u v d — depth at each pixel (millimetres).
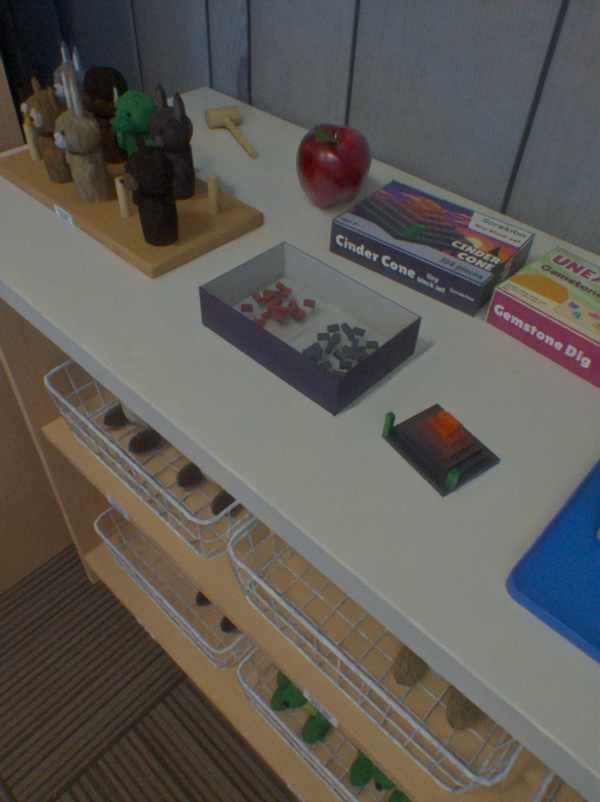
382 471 426
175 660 1088
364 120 748
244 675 1064
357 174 623
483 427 458
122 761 1064
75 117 575
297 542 406
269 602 773
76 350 516
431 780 646
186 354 501
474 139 664
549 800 633
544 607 360
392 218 591
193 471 869
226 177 707
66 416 898
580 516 404
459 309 551
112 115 653
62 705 1122
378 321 518
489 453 428
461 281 533
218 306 494
